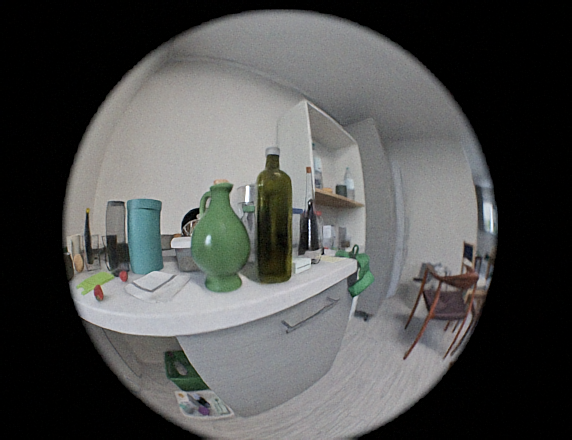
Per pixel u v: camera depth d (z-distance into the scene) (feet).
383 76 1.448
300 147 2.376
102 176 0.744
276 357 0.840
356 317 3.884
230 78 2.040
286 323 0.821
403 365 1.085
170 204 1.856
